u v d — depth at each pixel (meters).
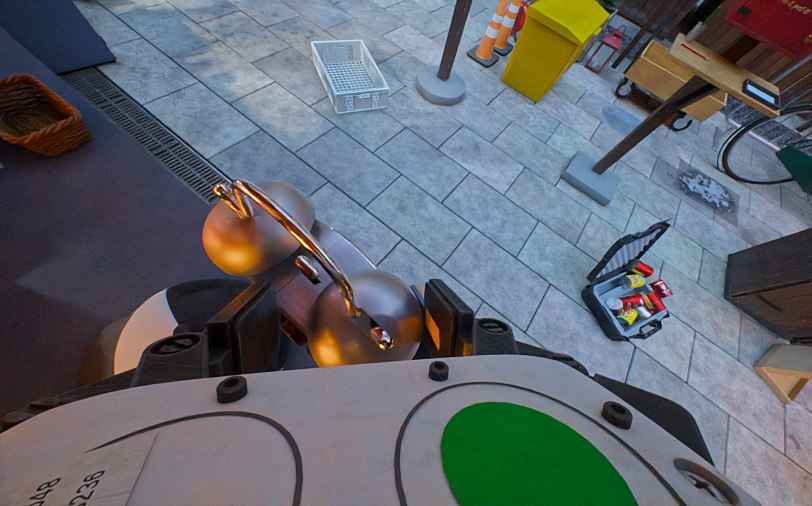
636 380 1.474
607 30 3.442
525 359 0.056
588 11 2.141
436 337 0.106
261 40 2.099
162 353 0.063
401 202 1.690
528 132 2.239
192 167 1.527
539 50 2.143
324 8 2.453
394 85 2.169
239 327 0.076
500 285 1.569
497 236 1.716
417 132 1.987
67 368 0.367
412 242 1.581
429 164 1.872
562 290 1.634
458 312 0.090
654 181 2.269
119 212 0.468
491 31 2.370
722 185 2.434
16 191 0.451
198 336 0.070
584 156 2.122
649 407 0.064
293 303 0.115
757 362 1.677
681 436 0.056
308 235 0.072
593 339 1.533
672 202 2.195
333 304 0.102
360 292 0.104
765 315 1.764
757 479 1.368
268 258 0.111
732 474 1.355
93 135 0.520
